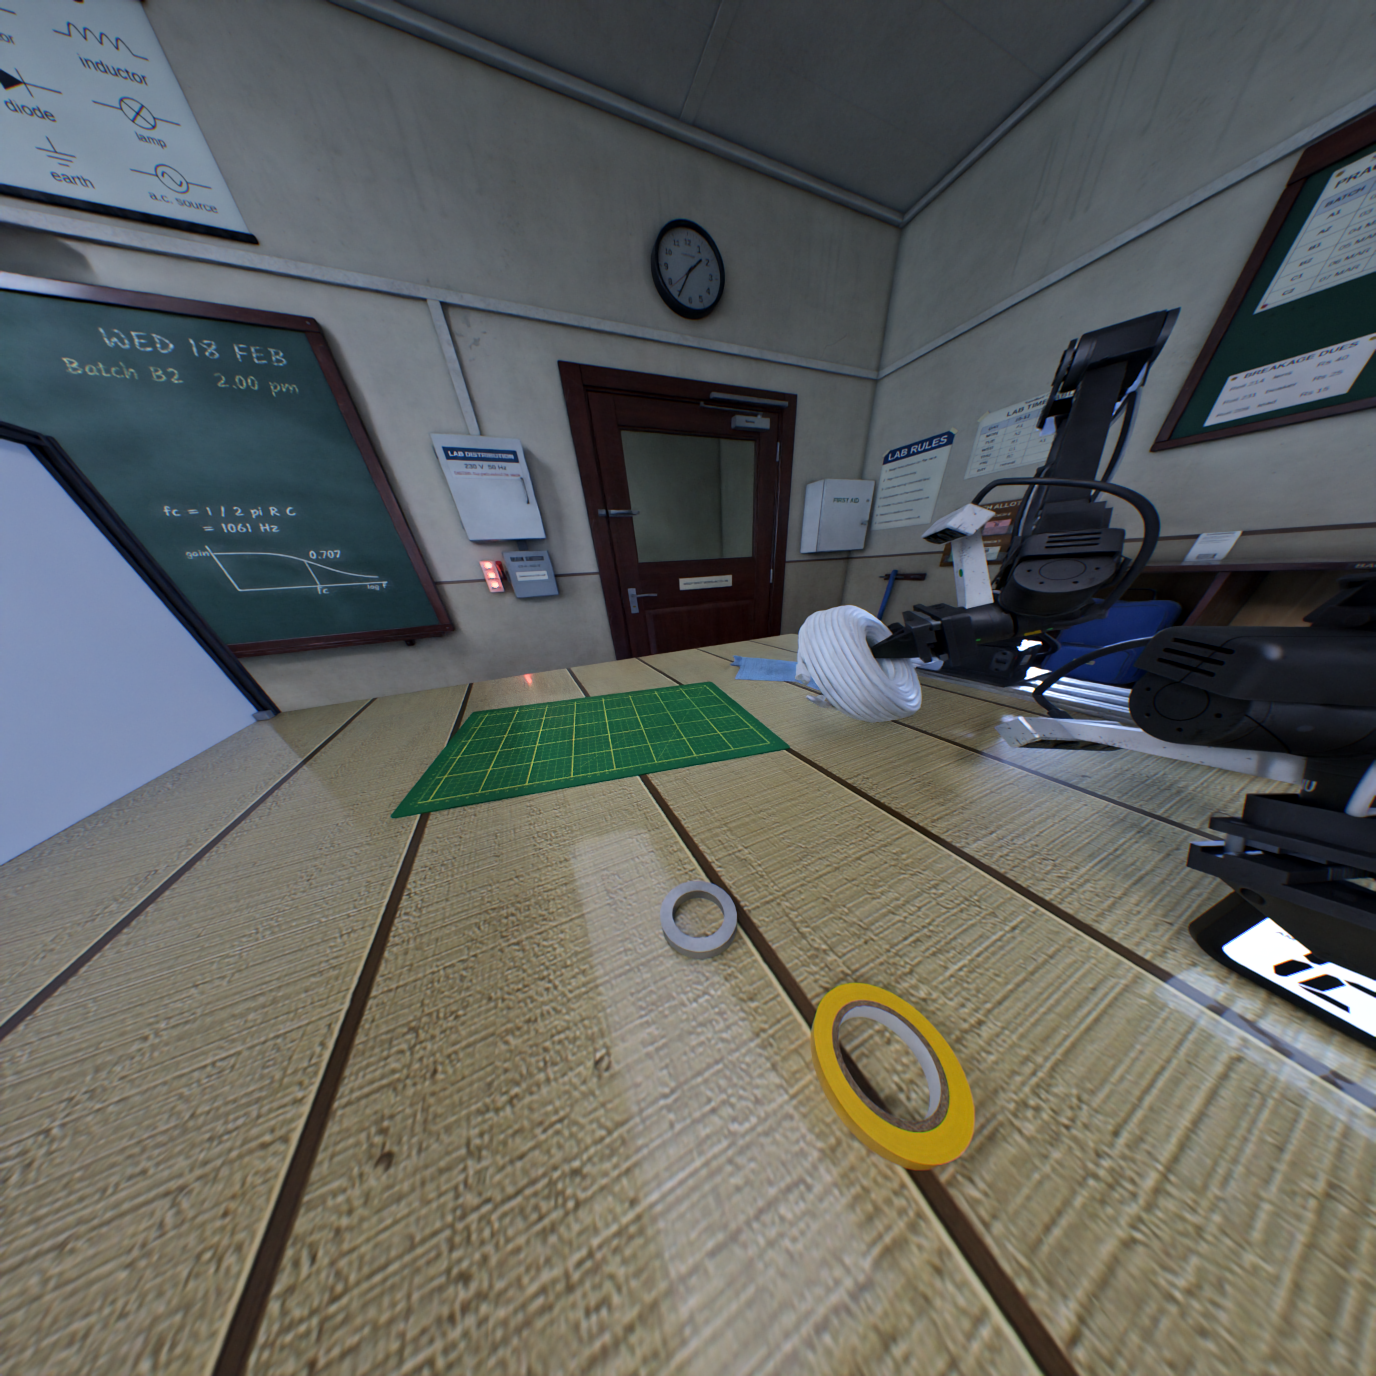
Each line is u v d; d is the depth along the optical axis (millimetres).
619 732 498
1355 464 885
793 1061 160
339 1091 160
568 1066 163
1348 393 864
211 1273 119
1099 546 266
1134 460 1181
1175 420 1078
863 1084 152
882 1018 169
